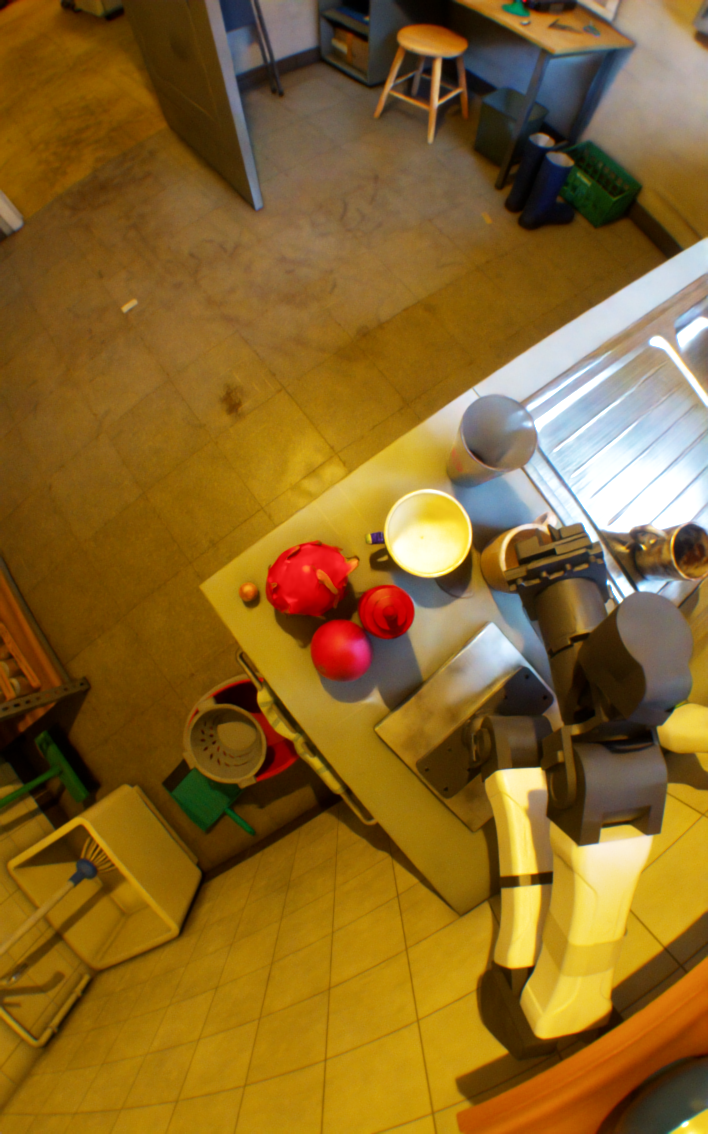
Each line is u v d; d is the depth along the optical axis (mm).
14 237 1595
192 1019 636
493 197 1568
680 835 444
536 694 578
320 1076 398
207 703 1173
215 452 1508
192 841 1426
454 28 1336
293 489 1497
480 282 1540
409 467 625
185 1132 344
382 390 1515
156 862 1164
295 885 987
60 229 1589
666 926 345
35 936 944
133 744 1450
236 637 614
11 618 1351
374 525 621
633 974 320
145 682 1463
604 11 796
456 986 455
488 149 1525
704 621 604
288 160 1591
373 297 1538
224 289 1549
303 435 1508
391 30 1297
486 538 618
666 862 424
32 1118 391
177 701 1458
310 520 622
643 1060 156
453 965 495
